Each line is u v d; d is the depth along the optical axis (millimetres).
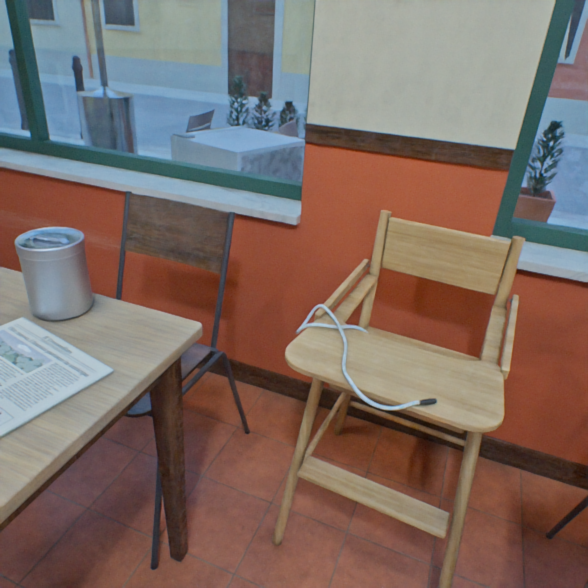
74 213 1993
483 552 1413
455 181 1385
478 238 1212
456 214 1423
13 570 1282
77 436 727
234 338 1955
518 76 1223
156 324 1013
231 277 1830
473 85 1268
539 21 1160
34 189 2020
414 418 1780
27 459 682
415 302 1591
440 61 1273
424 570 1353
